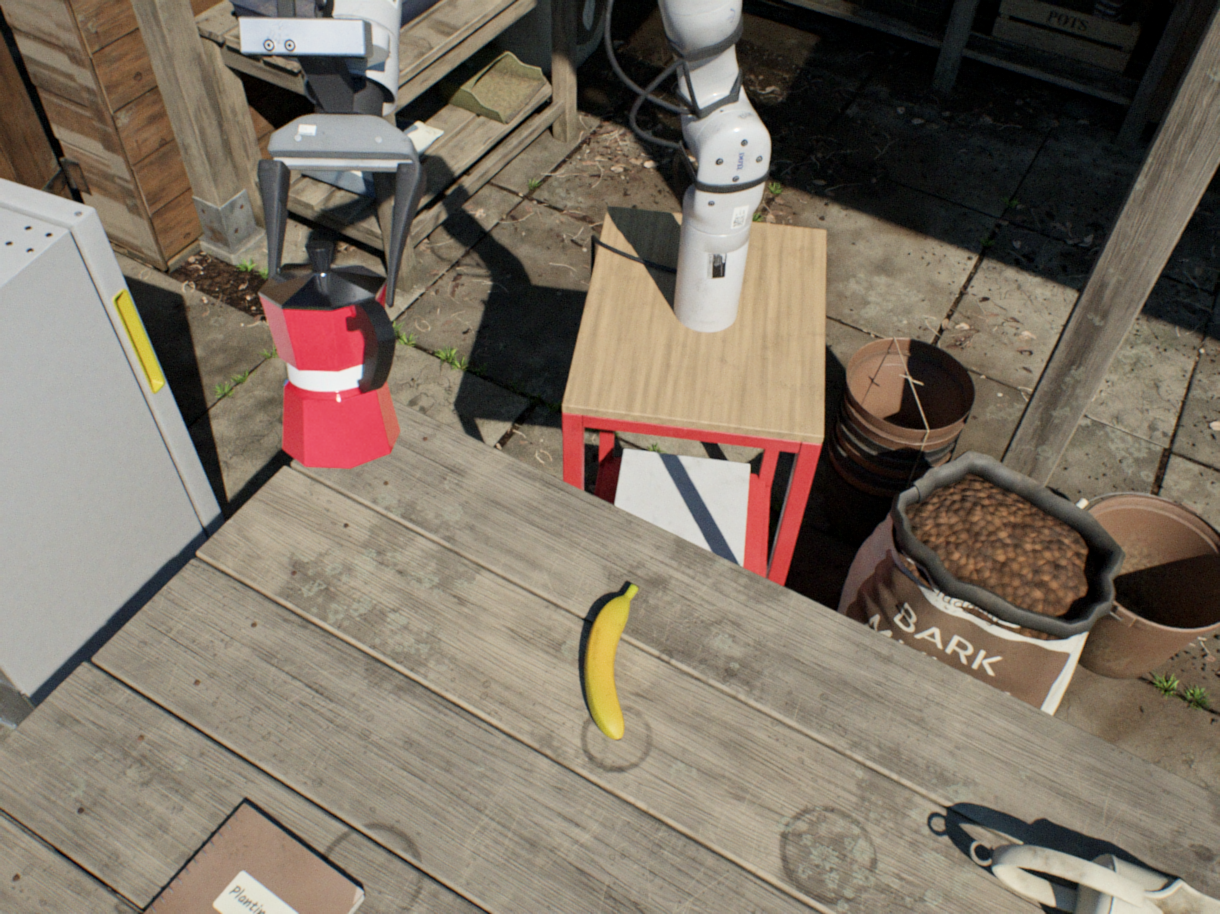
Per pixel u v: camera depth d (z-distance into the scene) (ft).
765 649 3.778
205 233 8.777
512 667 3.691
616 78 10.866
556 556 3.996
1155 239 4.778
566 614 3.836
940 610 5.354
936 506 5.597
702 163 4.242
